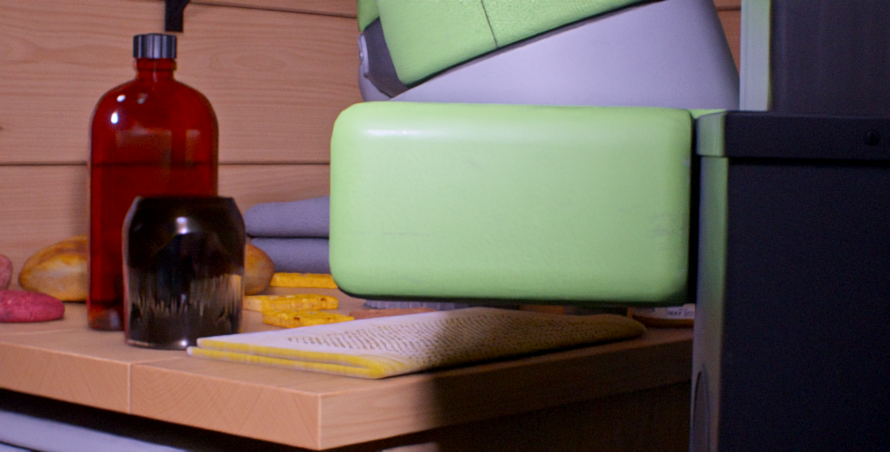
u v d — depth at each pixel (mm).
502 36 763
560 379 1079
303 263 1662
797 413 546
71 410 1162
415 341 1071
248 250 1441
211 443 1052
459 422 1001
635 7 779
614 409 1150
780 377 546
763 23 572
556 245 642
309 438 912
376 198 646
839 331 543
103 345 1092
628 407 1164
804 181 541
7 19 1505
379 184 646
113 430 1088
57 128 1558
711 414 573
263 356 1014
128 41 1618
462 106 650
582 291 645
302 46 1805
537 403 1061
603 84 749
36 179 1542
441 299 654
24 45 1522
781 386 546
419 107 651
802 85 555
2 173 1512
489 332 1128
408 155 644
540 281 645
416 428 970
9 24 1508
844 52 553
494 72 755
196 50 1688
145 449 1041
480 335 1109
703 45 778
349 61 1863
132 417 1141
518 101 753
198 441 1058
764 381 546
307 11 1811
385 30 821
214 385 961
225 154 1727
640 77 754
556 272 643
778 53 556
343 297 1460
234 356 1026
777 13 555
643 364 1154
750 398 547
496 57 754
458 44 772
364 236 648
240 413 947
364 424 936
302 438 916
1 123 1508
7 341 1100
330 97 1843
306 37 1809
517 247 643
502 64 753
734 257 545
